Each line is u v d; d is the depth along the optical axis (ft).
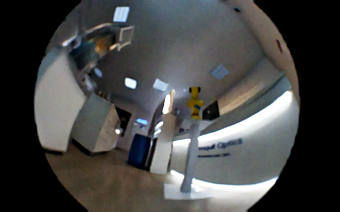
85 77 12.167
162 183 2.433
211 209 0.449
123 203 0.553
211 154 2.677
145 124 17.426
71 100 1.055
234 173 1.318
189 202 0.981
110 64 10.475
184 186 1.769
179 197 1.269
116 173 2.003
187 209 0.659
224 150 2.225
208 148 2.957
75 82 1.041
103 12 3.214
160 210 0.625
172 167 4.645
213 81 9.966
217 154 2.414
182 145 4.948
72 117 1.163
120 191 0.975
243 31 3.419
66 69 0.629
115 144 9.348
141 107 19.885
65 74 0.649
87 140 2.265
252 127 1.556
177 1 3.246
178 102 15.376
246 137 1.638
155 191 1.579
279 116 0.631
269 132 0.873
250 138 1.478
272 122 0.861
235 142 1.963
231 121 2.351
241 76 7.732
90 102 3.078
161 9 4.185
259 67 4.846
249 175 0.789
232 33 4.320
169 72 10.478
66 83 0.759
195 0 2.770
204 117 4.574
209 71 8.962
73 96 1.108
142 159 4.818
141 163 4.702
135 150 4.960
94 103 3.175
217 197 0.929
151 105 18.140
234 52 5.885
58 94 0.567
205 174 2.312
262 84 4.156
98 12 2.847
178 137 5.542
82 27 3.336
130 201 0.720
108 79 13.520
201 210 0.520
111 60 9.825
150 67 10.308
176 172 3.989
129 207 0.494
